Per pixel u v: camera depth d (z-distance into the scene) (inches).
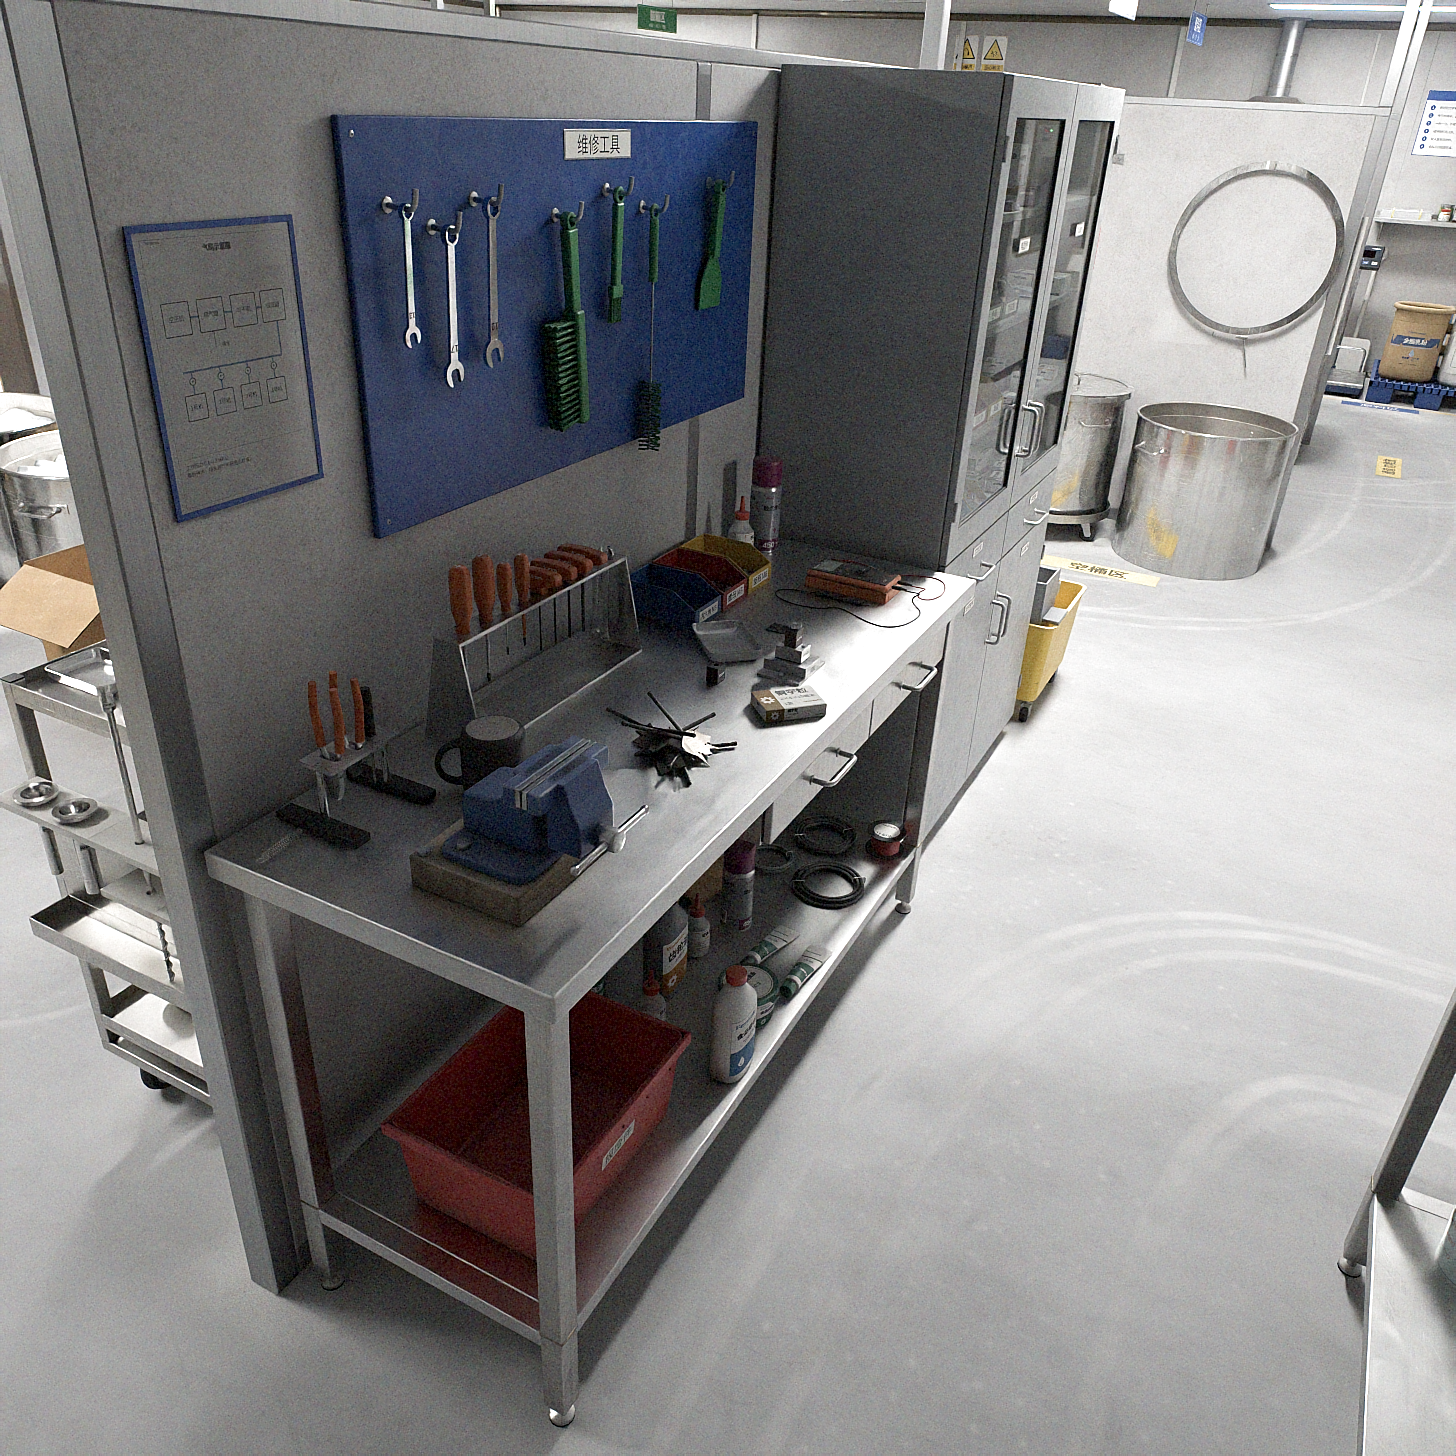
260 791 61.56
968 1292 76.51
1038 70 374.15
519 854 55.51
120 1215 78.68
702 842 61.27
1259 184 191.72
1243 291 198.94
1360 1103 92.96
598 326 76.77
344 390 59.54
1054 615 142.79
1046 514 124.27
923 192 88.15
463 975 52.56
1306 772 140.18
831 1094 91.21
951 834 124.64
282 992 62.72
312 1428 66.89
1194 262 200.61
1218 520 192.17
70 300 45.83
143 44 45.81
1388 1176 74.47
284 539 58.58
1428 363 326.16
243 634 57.83
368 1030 75.29
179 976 72.99
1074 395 196.21
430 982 80.11
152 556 52.07
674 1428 67.84
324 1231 71.68
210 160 49.63
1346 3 286.57
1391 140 253.05
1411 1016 102.39
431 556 68.79
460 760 67.53
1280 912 115.02
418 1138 67.18
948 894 115.11
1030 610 137.34
